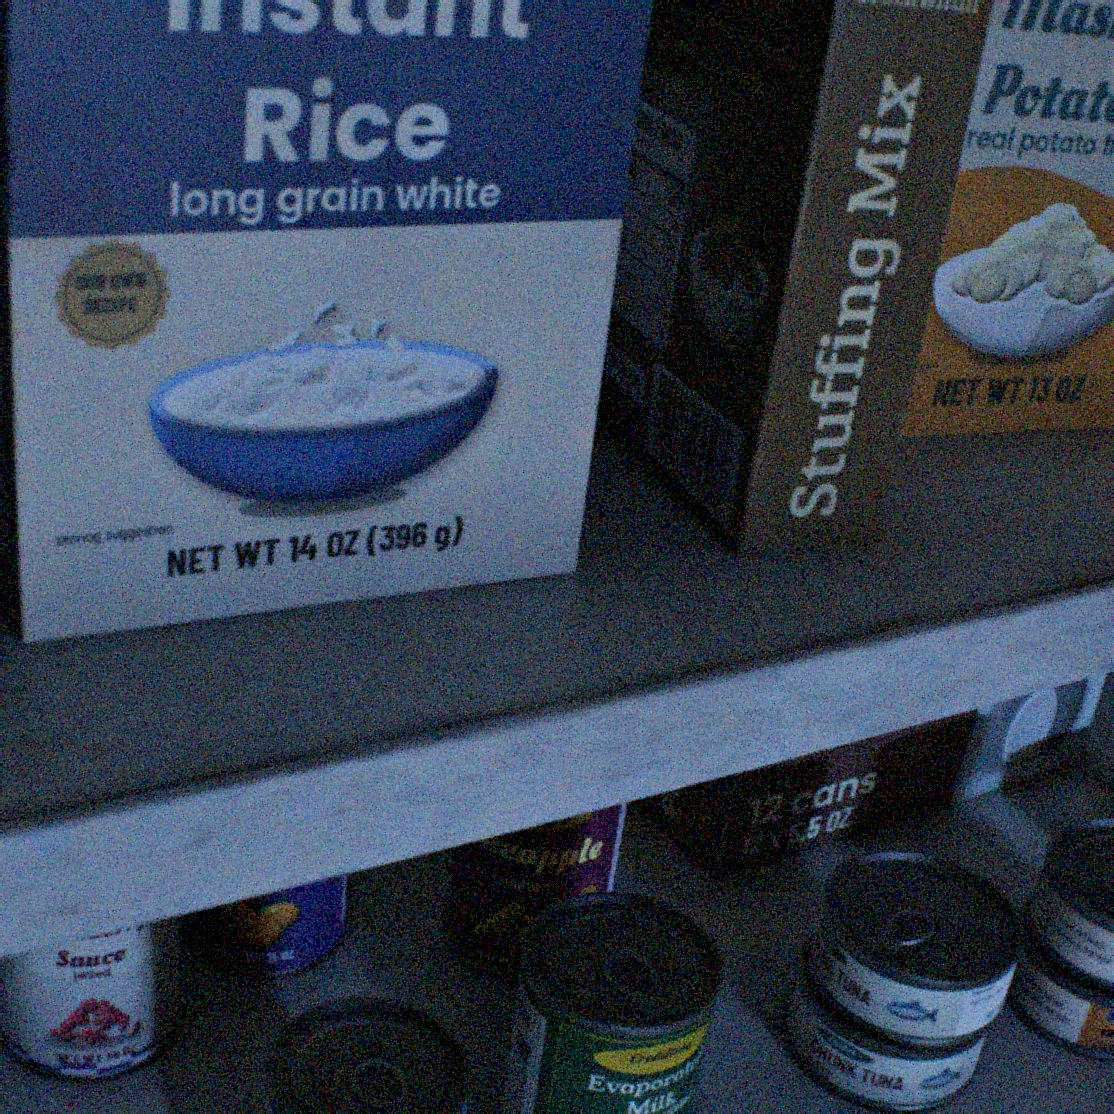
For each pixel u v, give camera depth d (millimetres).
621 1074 576
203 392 374
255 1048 667
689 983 594
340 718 374
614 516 486
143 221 348
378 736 369
